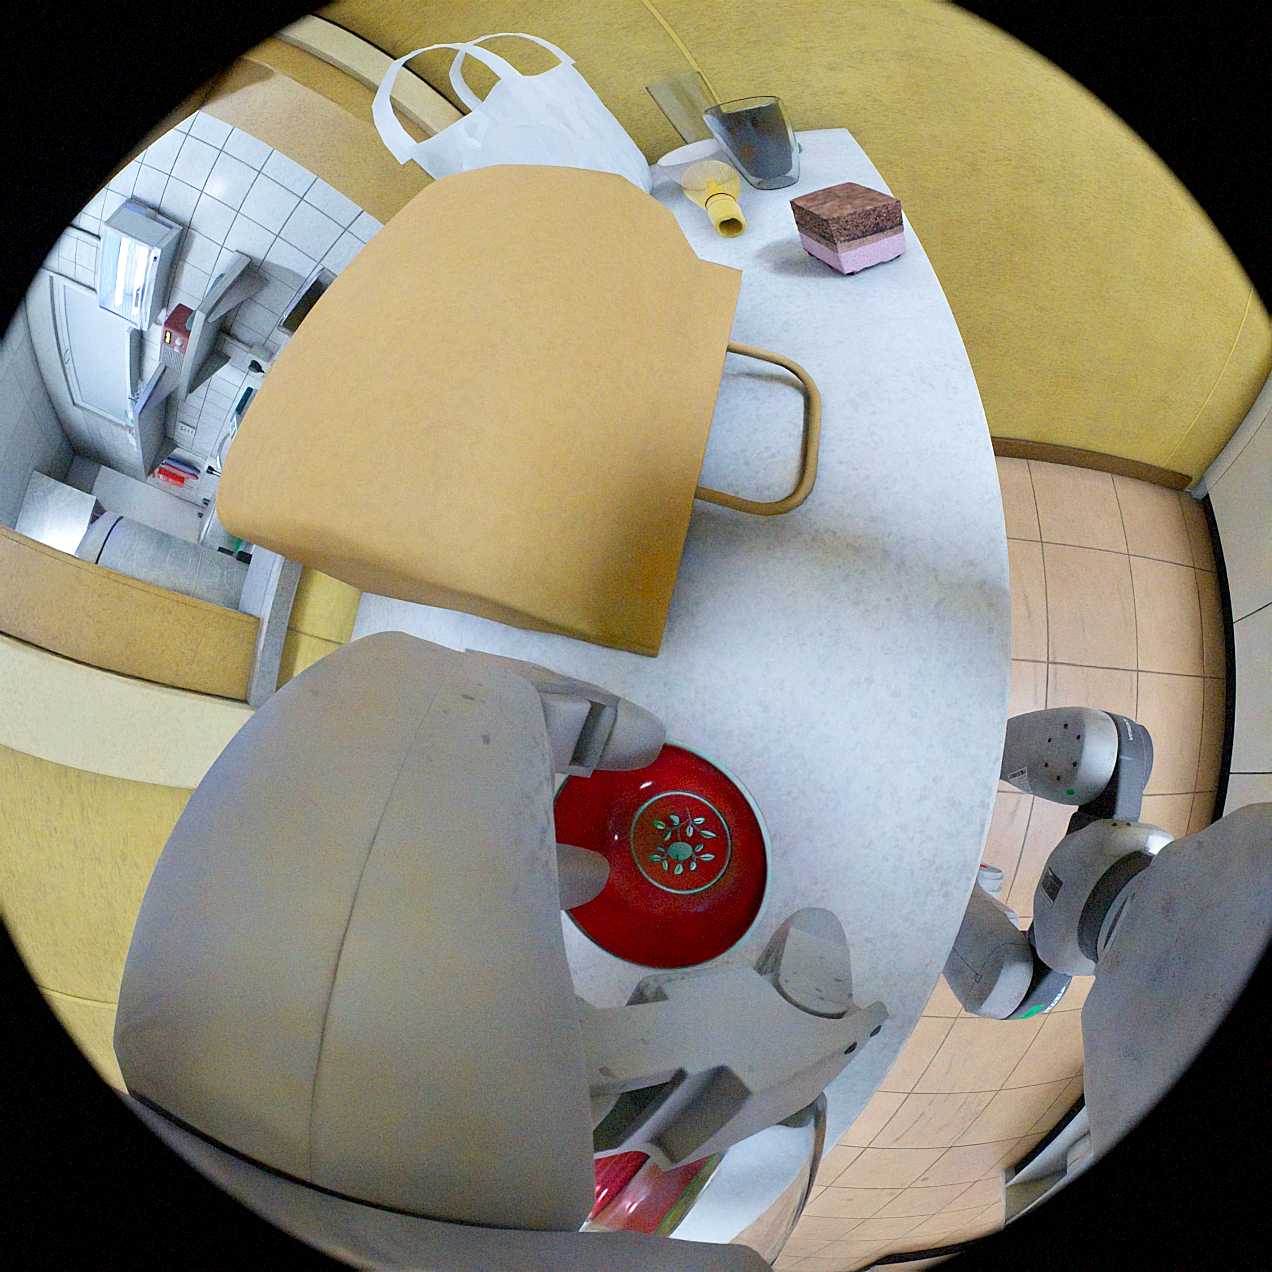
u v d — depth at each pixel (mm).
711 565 220
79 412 667
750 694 196
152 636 197
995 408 732
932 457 176
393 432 115
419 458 117
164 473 1635
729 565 215
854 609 182
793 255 244
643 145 378
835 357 211
